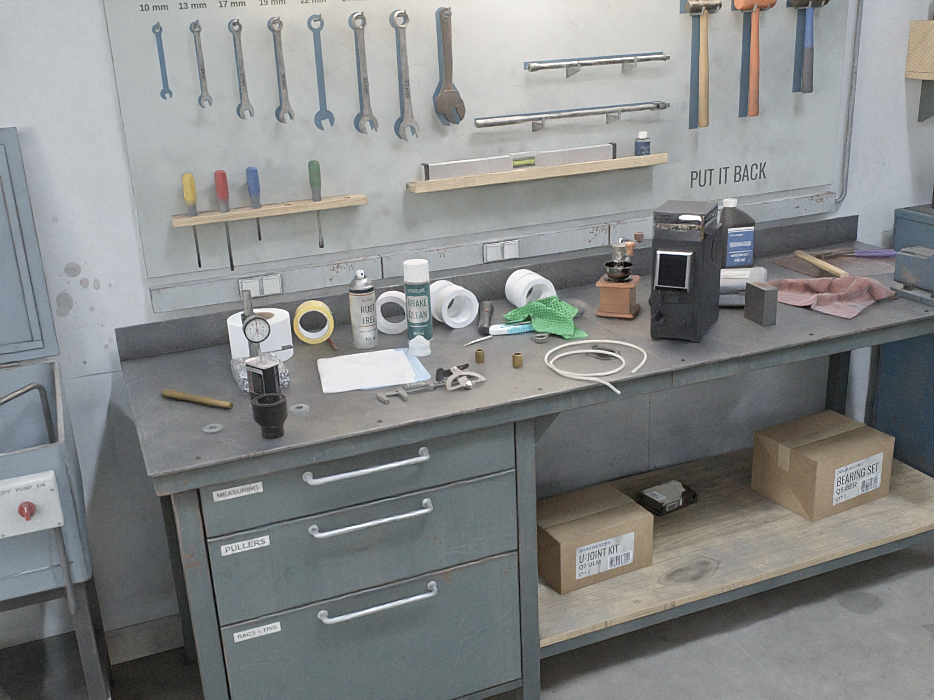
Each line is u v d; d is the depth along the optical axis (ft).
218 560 6.747
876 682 8.492
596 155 9.362
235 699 7.131
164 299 8.307
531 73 8.999
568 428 10.451
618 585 8.768
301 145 8.404
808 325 8.369
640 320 8.700
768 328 8.343
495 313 9.083
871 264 10.035
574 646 8.260
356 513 7.047
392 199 8.858
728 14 9.589
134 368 8.129
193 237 8.293
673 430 11.004
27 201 7.691
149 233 8.148
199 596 6.789
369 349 8.305
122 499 8.830
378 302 8.565
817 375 11.580
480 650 7.853
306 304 8.456
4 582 6.578
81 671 8.163
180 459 6.443
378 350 8.271
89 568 6.787
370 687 7.554
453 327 8.705
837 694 8.372
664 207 7.981
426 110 8.729
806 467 9.547
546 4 8.855
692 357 7.777
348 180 8.652
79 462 8.583
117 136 7.907
